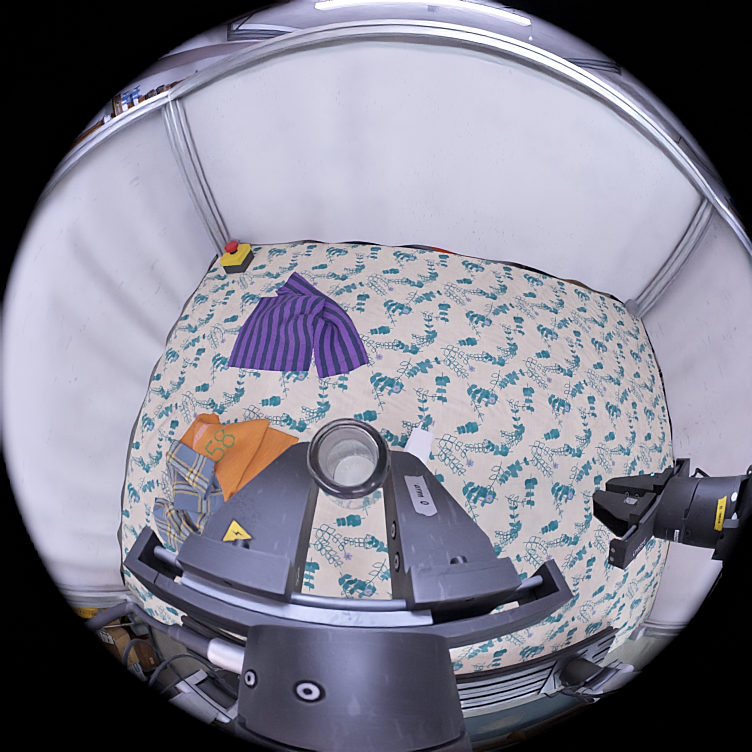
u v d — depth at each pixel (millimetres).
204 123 279
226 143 352
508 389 474
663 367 490
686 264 321
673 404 422
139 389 432
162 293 474
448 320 541
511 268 627
